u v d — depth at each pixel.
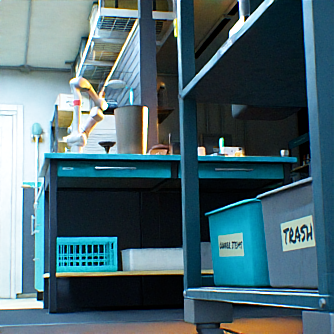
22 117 7.662
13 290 7.372
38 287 5.832
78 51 7.022
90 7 6.085
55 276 3.832
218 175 4.131
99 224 4.692
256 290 0.917
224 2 6.041
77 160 3.976
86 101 7.317
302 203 0.853
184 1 1.336
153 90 4.884
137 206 4.769
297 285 0.877
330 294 0.701
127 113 4.088
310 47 0.751
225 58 1.066
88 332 2.363
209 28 6.664
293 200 0.879
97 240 4.073
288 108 1.388
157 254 4.130
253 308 3.854
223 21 6.394
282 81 1.199
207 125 8.098
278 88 1.244
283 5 0.862
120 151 4.115
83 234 4.658
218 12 6.266
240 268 1.087
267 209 0.967
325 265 0.709
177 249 4.164
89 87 4.293
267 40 0.989
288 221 0.897
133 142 4.088
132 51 5.196
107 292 4.634
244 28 0.962
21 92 7.718
